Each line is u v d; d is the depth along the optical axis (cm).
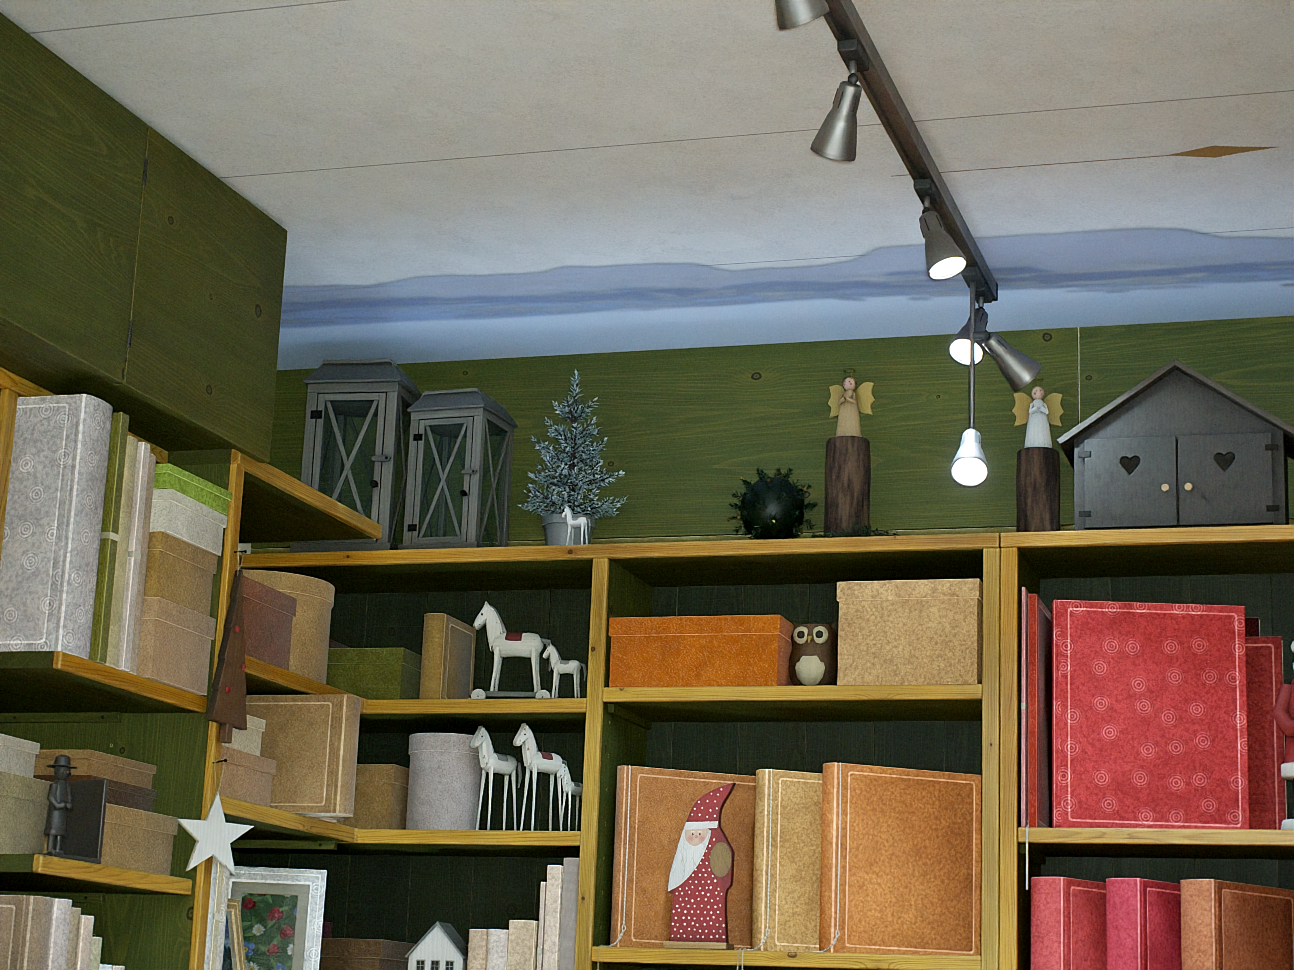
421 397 475.8
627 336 481.4
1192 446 425.7
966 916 432.6
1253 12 323.5
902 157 371.4
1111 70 344.1
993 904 412.1
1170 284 436.4
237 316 403.4
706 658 440.5
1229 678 418.9
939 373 469.7
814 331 473.1
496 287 453.6
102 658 365.5
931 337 472.0
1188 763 415.5
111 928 394.1
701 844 433.3
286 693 435.7
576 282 448.7
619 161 386.9
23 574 361.5
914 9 326.8
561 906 438.2
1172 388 430.5
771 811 432.0
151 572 383.0
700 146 379.2
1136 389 429.8
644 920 436.6
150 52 351.3
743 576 462.1
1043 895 412.4
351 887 480.6
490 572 468.0
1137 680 419.2
